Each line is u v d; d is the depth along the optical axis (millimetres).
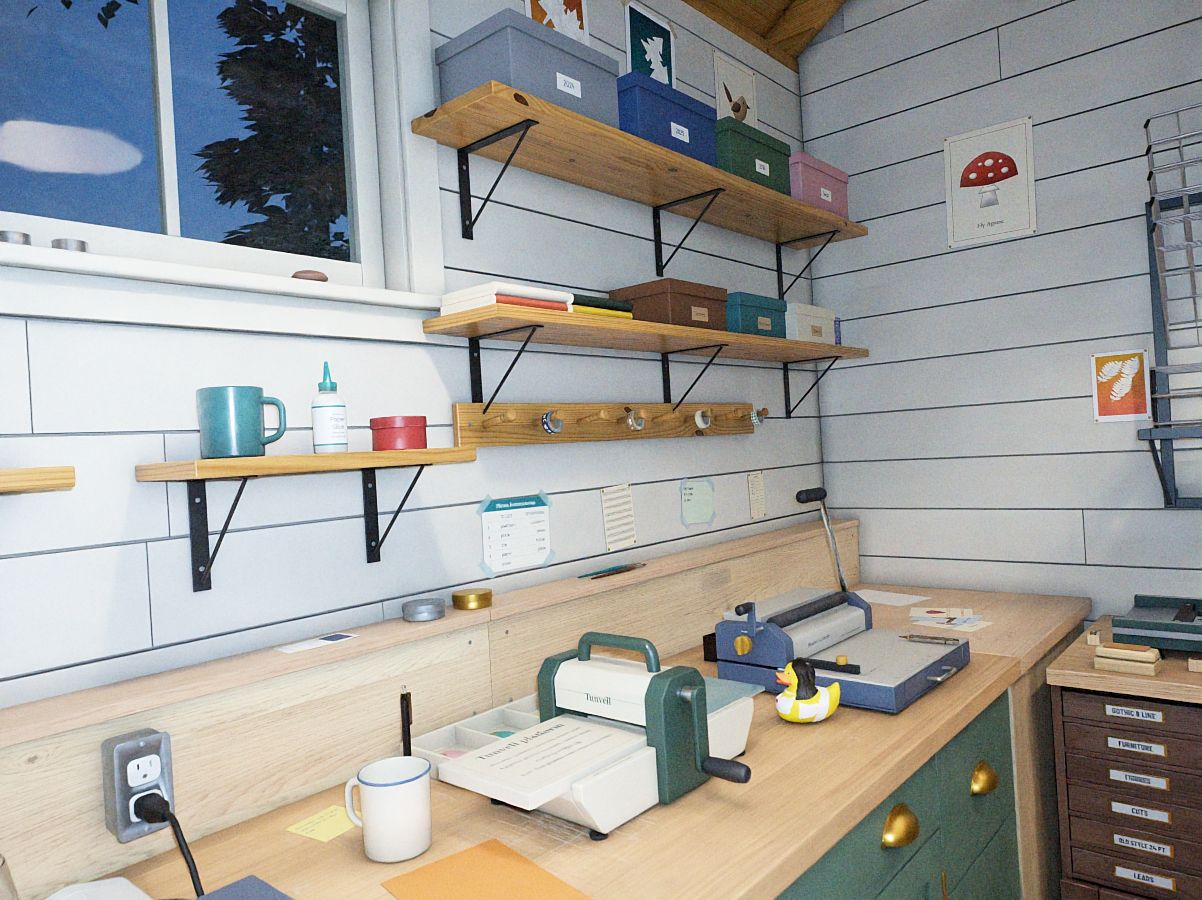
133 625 1057
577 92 1452
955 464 2274
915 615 1980
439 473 1433
